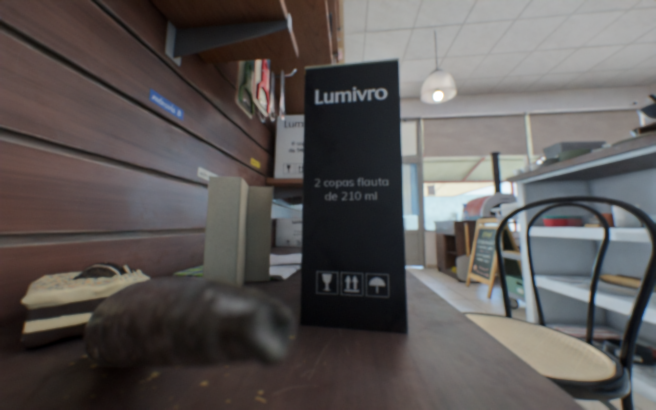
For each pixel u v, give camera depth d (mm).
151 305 68
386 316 207
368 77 235
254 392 130
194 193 474
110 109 308
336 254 220
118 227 318
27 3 229
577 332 1516
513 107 4435
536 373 150
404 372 149
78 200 271
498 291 2829
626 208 625
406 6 2730
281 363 158
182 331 52
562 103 4337
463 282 3242
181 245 437
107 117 304
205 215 510
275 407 120
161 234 408
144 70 359
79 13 273
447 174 6895
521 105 4421
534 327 756
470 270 3011
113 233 325
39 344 171
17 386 133
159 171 392
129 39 335
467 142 4472
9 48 216
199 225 489
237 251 306
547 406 122
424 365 157
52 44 248
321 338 193
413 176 4547
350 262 217
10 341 183
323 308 216
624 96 4224
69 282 205
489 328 745
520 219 1868
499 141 4404
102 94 298
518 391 133
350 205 223
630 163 1339
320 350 175
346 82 238
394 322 205
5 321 213
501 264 902
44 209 241
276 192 960
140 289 84
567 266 1788
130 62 336
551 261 1805
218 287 59
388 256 212
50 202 245
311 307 218
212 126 538
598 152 1243
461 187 7774
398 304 206
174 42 417
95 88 290
